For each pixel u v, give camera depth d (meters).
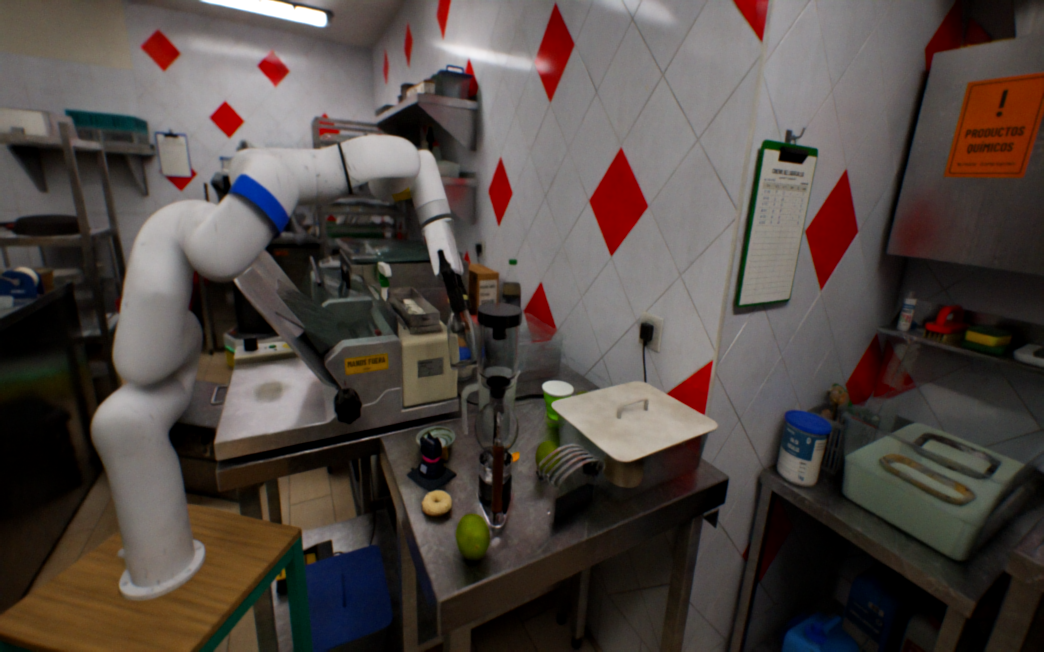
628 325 1.316
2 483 1.547
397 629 1.371
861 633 1.439
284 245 4.113
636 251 1.261
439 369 1.134
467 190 2.271
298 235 3.505
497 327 0.763
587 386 1.418
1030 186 1.027
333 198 0.814
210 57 3.853
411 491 0.891
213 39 3.835
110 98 3.604
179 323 0.706
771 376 1.189
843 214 1.181
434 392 1.143
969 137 1.112
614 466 0.930
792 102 0.967
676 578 1.086
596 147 1.385
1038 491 1.202
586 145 1.430
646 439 0.913
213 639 0.719
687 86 1.060
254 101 4.077
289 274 4.021
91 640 0.680
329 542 1.594
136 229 3.873
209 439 2.105
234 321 3.905
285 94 4.182
